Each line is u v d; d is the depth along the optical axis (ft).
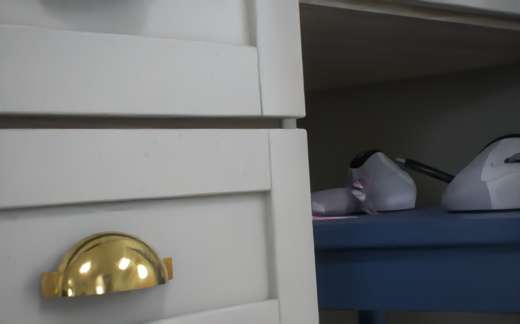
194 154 2.376
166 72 2.328
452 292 2.985
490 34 3.684
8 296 2.027
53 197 2.087
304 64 4.218
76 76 2.147
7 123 2.104
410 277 3.056
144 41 2.287
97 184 2.169
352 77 4.868
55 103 2.105
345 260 3.173
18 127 2.122
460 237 2.935
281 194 2.582
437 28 3.444
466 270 2.961
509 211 3.331
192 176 2.367
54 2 2.148
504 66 4.791
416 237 3.004
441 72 4.908
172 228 2.345
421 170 4.072
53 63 2.107
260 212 2.559
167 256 2.329
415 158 5.092
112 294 2.211
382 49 3.898
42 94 2.083
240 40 2.543
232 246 2.481
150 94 2.290
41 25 2.121
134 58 2.263
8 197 2.012
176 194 2.328
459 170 4.944
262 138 2.545
